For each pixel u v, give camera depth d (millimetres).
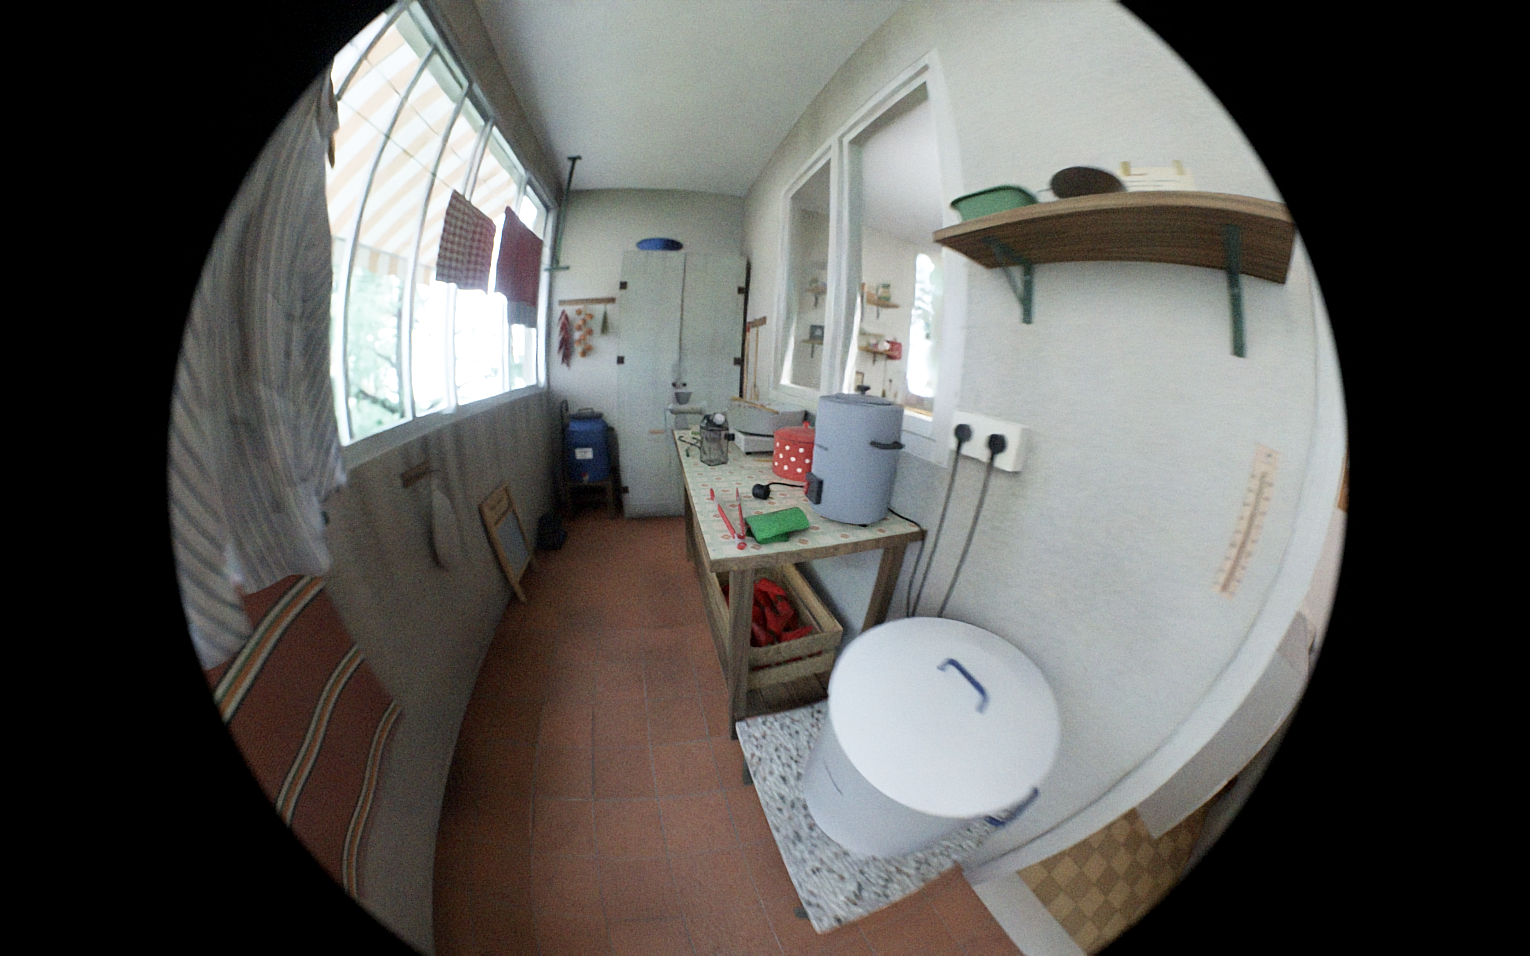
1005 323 499
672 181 1902
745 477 1029
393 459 618
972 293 561
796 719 676
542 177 1323
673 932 240
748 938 243
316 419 245
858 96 695
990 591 561
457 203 559
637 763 761
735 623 717
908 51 401
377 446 551
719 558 598
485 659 987
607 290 2176
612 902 291
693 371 2193
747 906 344
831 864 318
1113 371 306
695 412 1653
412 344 681
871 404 672
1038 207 250
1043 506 456
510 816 437
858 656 438
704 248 2276
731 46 622
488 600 1155
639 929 228
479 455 1213
